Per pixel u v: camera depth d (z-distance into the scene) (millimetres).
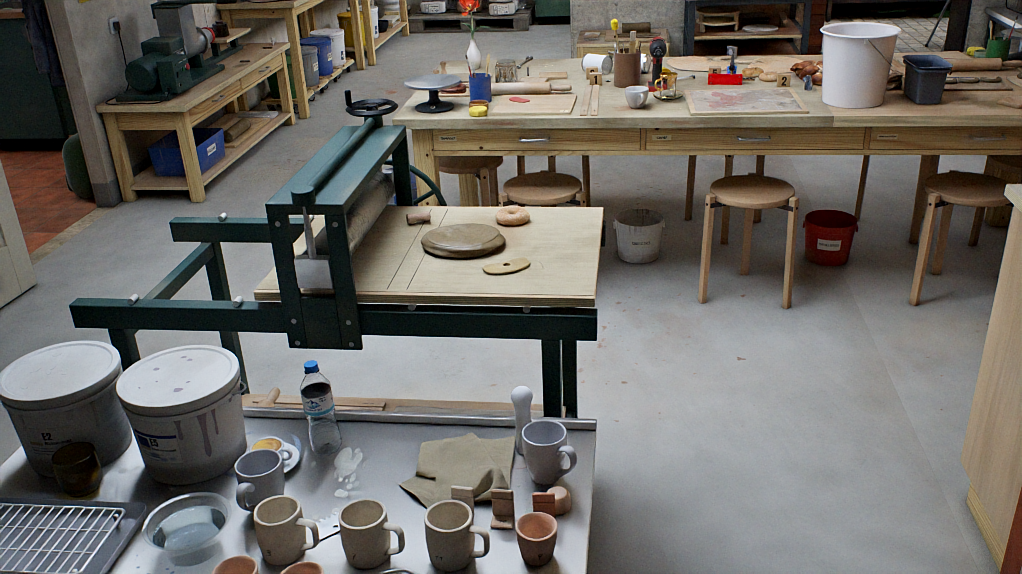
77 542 1647
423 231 2290
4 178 3917
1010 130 3264
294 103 6550
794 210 3456
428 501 1699
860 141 3349
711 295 3768
